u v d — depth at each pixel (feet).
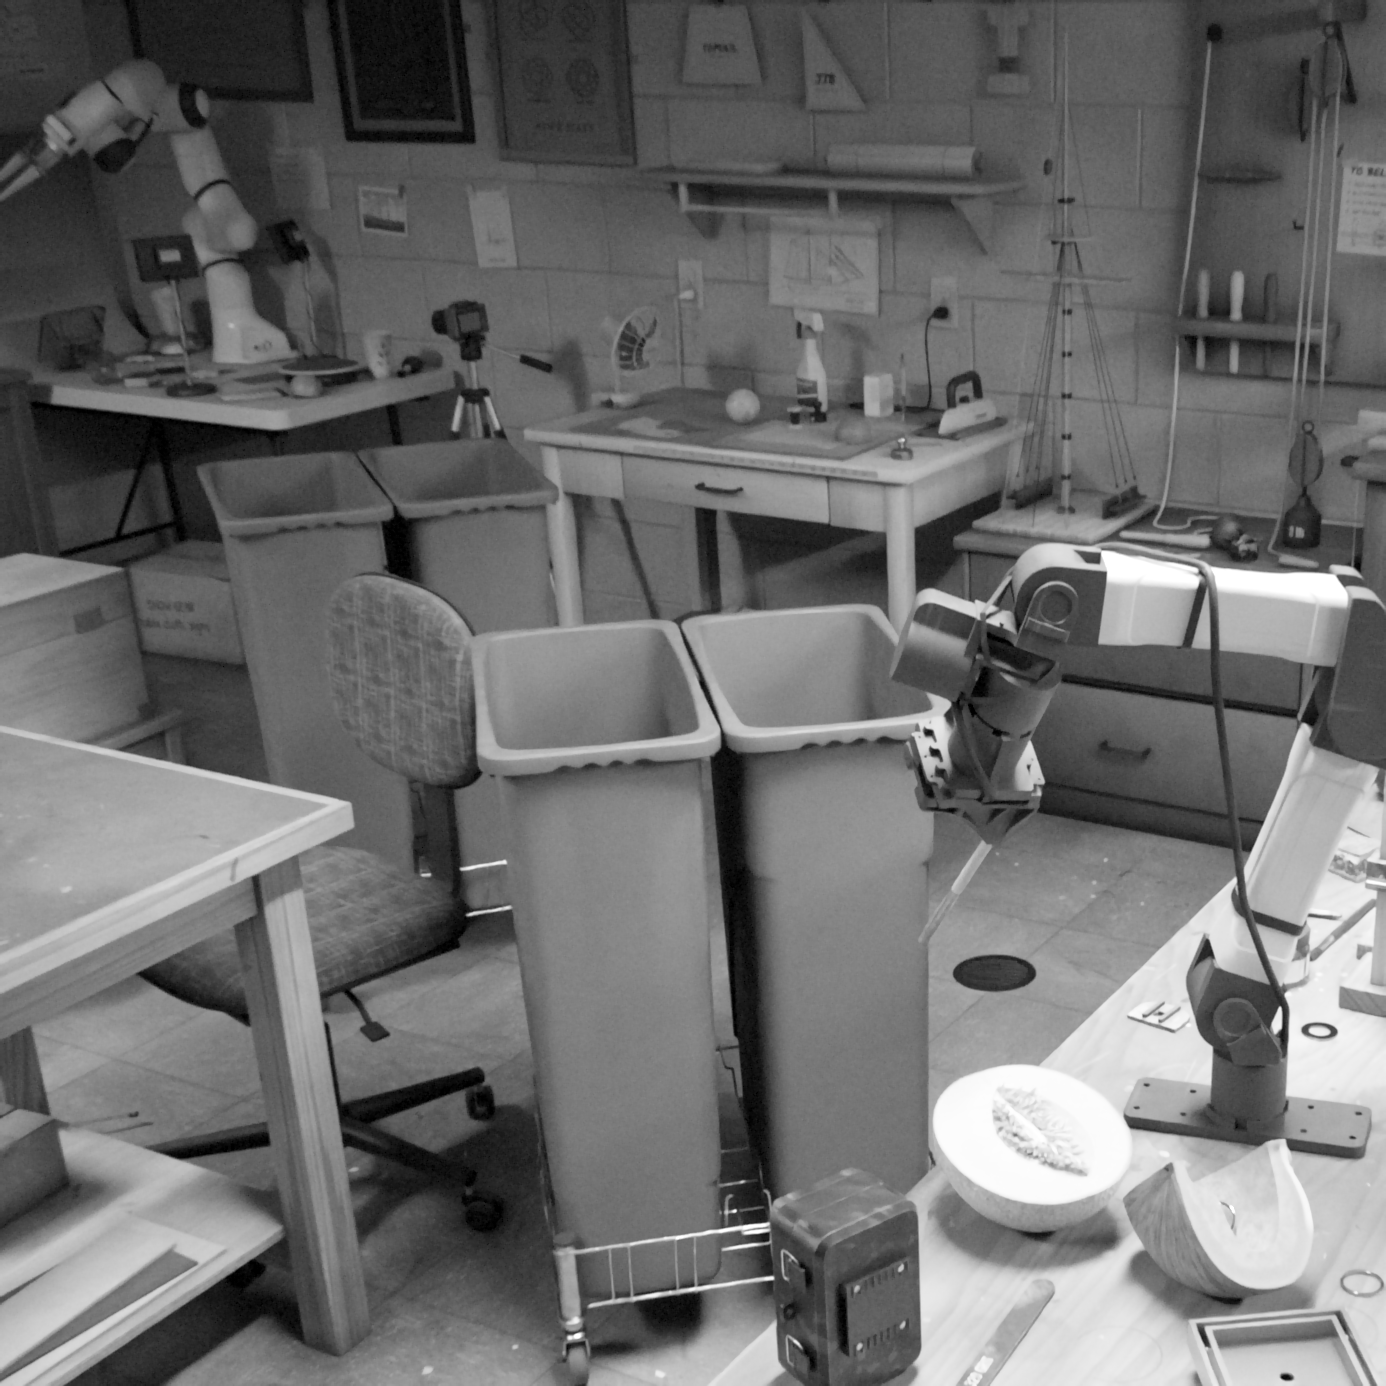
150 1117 10.972
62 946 7.124
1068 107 14.315
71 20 18.148
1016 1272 4.983
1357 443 14.212
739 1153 10.590
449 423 17.980
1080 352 14.935
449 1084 10.629
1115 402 14.328
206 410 16.295
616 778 7.781
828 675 9.450
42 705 12.153
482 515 11.490
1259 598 4.946
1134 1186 5.334
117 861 7.703
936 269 15.233
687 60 15.476
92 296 18.720
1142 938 12.921
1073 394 15.082
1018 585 4.919
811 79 15.046
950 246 15.112
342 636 9.974
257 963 8.305
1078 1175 5.032
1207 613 4.957
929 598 4.966
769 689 9.415
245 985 8.394
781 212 14.992
